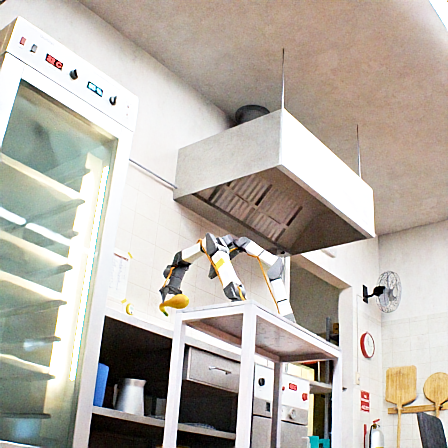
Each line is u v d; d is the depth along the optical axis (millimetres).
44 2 3411
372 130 4747
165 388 2950
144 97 3957
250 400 2147
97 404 2325
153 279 3640
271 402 3183
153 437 3099
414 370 5681
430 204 5816
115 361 3015
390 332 6028
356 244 6068
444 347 5592
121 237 3508
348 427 5223
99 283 2187
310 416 8698
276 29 3791
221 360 2891
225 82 4333
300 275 7537
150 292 3594
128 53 3925
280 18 3696
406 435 5480
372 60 3985
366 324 5852
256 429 3026
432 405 5313
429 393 5465
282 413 3240
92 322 2118
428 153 4983
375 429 5289
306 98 4438
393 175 5364
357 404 5351
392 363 5878
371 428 5250
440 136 4738
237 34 3860
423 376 5613
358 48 3889
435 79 4099
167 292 2833
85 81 2358
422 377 5616
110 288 3347
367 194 4358
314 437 3546
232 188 4082
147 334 2600
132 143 3765
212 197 4026
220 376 2857
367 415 5465
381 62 3995
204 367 2781
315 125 4749
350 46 3878
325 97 4408
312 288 7345
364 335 5682
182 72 4258
